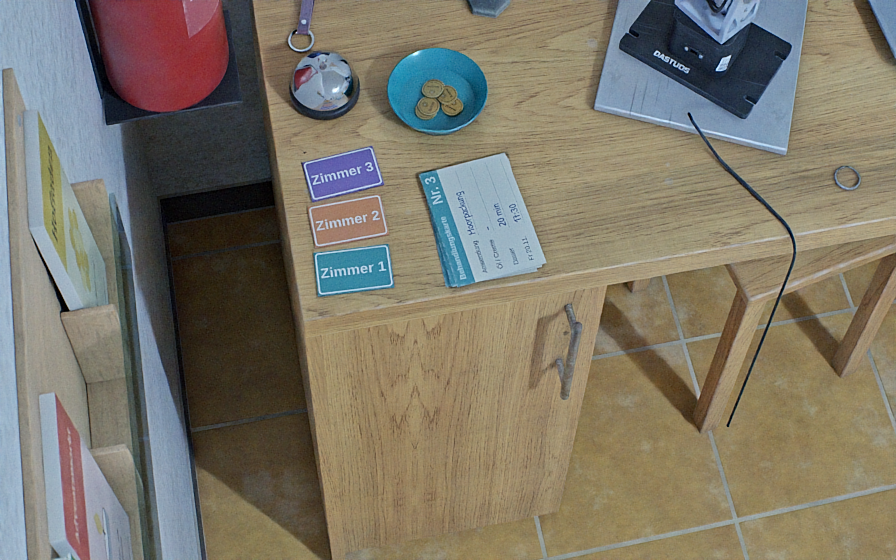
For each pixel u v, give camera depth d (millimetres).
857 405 2410
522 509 2213
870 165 1714
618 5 1810
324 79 1699
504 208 1664
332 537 2152
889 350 2462
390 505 2097
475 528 2292
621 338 2463
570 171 1699
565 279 1637
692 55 1739
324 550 2269
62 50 1426
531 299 1691
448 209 1662
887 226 1691
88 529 971
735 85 1740
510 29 1802
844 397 2416
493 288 1622
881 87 1772
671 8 1797
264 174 2506
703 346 2459
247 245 2539
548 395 1907
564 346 1803
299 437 2362
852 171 1709
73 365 1130
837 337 2472
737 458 2359
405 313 1626
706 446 2368
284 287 2498
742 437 2377
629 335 2467
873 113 1752
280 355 2435
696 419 2373
